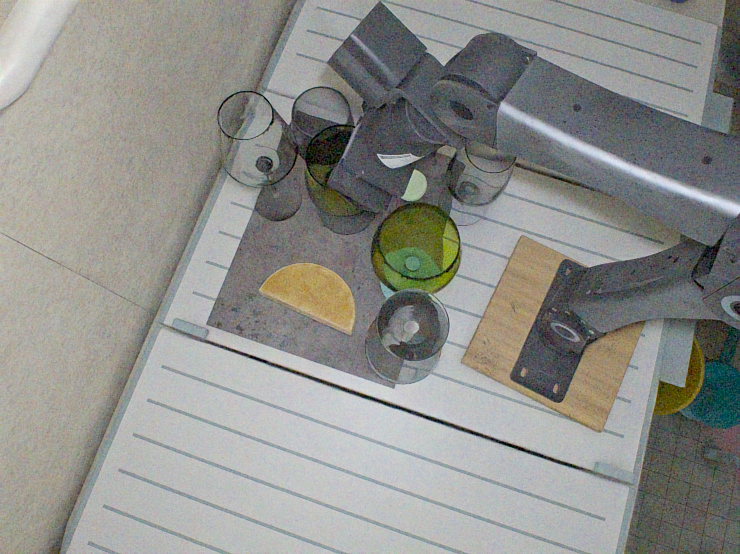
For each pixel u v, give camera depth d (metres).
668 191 0.349
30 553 0.648
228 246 0.799
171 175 0.704
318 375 0.752
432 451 0.727
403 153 0.531
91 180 0.546
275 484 0.715
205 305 0.776
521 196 0.821
